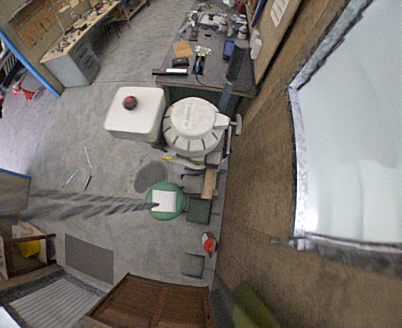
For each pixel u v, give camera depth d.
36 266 0.796
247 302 0.349
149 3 2.520
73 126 1.627
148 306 0.827
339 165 0.296
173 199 1.061
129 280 1.134
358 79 0.220
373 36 0.132
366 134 0.214
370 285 0.101
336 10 0.185
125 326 0.538
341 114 0.295
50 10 0.743
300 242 0.317
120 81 1.846
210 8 1.210
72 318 0.542
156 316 0.711
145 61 1.968
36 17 0.605
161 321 0.668
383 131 0.169
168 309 0.828
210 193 0.636
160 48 2.066
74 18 1.275
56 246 1.208
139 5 2.288
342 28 0.208
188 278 1.304
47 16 0.765
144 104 0.374
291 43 0.464
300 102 0.488
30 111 1.641
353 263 0.157
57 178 1.435
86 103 1.727
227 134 0.492
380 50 0.130
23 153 1.445
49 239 1.213
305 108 0.460
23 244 0.838
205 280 1.309
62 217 0.093
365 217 0.190
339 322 0.111
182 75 0.873
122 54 2.006
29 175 1.381
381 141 0.175
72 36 1.157
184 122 0.378
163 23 2.310
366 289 0.104
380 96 0.163
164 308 0.831
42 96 1.732
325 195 0.335
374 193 0.181
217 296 0.481
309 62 0.370
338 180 0.292
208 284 1.298
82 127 1.632
